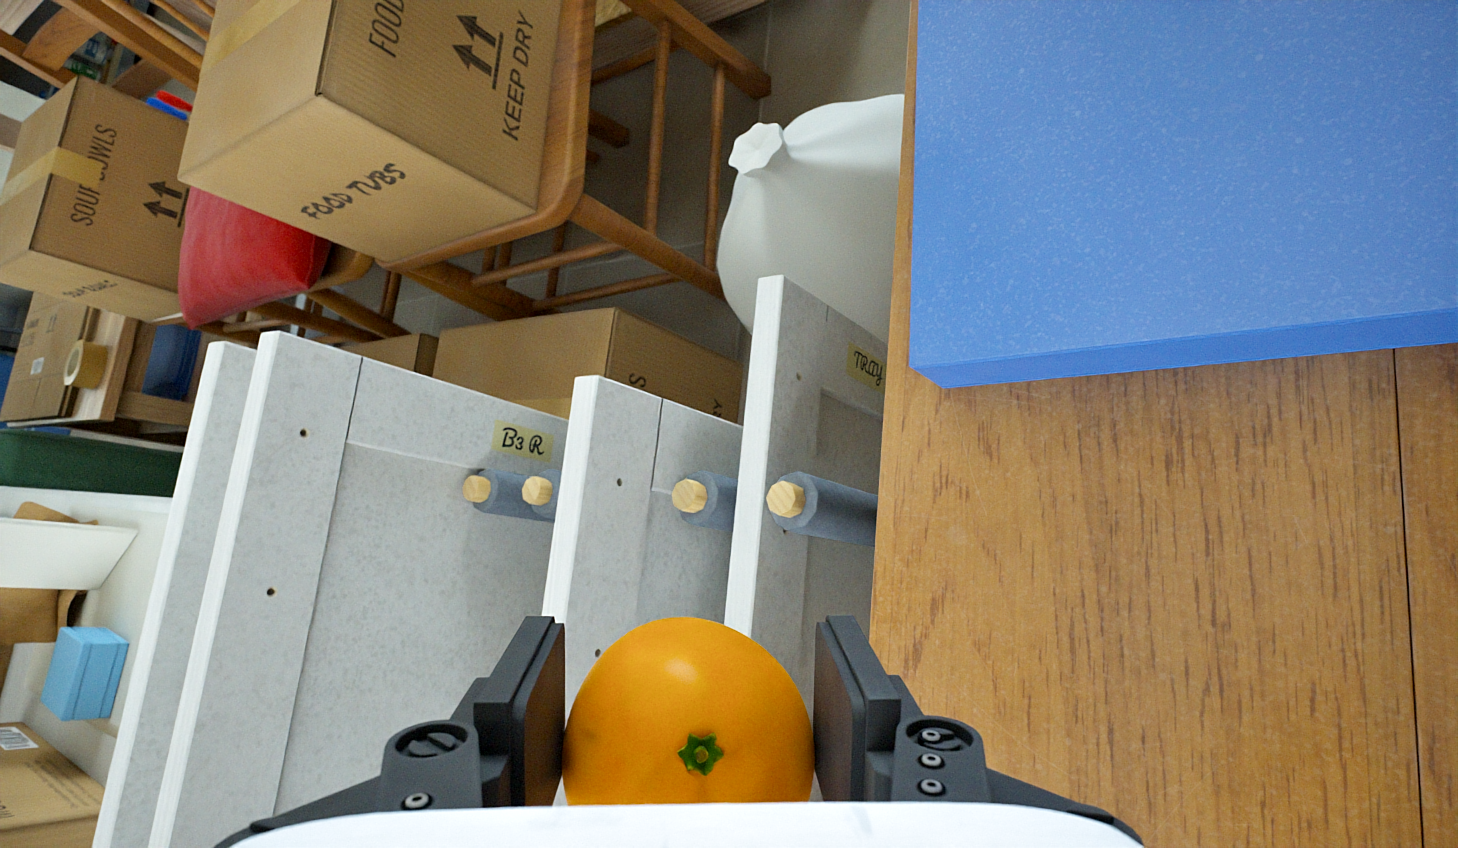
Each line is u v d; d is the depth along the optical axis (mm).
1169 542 251
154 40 1440
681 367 1204
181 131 1501
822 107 916
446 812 83
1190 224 236
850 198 827
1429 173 206
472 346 1268
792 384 493
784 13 1455
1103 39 264
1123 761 245
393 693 552
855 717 121
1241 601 237
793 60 1418
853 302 882
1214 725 234
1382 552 220
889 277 855
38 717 828
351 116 809
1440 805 203
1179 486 252
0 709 899
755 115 1443
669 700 136
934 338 276
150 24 1348
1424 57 212
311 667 502
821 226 835
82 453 1824
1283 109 229
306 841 77
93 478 1838
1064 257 256
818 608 525
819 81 1373
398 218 1031
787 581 481
